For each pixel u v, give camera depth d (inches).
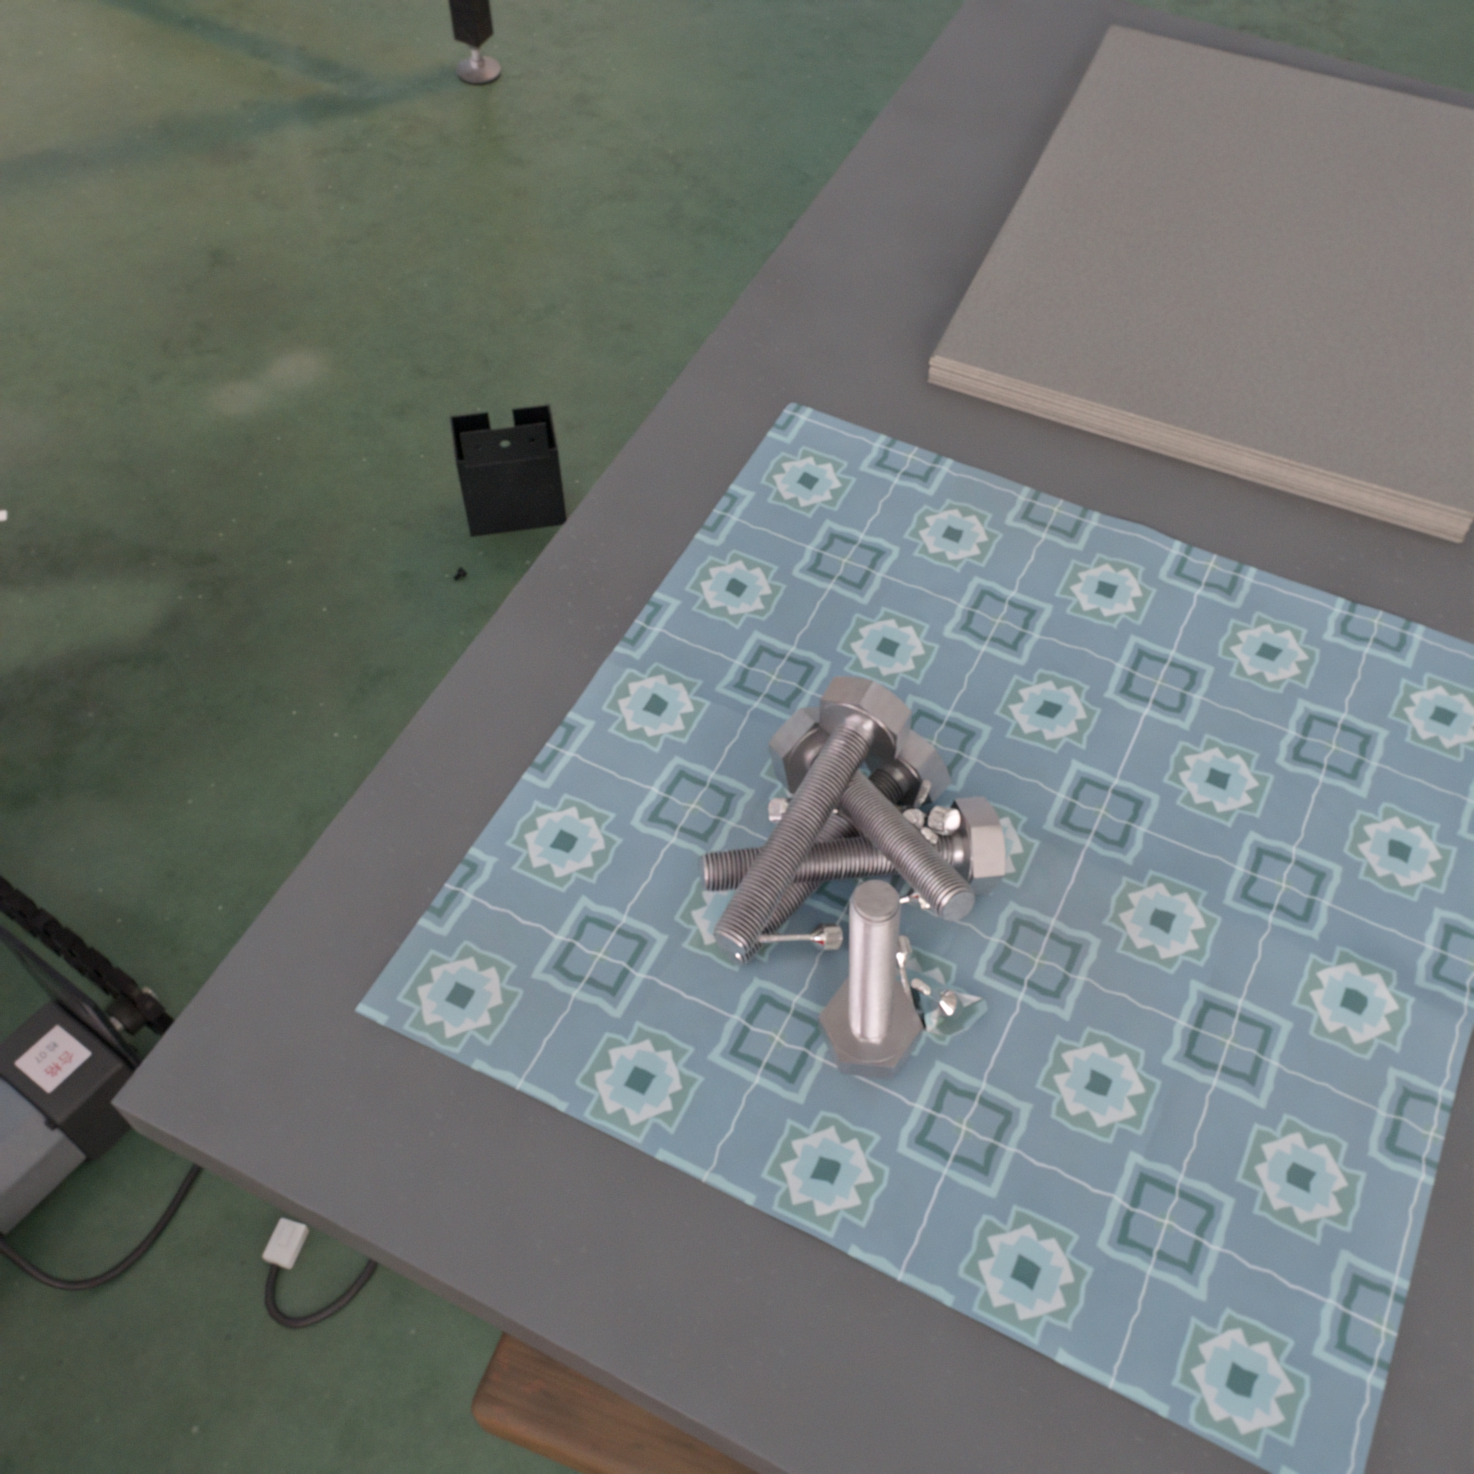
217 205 76.22
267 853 55.48
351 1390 45.29
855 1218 23.75
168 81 81.88
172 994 52.31
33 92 81.02
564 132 80.20
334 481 65.92
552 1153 24.35
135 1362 45.67
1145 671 29.97
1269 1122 24.78
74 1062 47.13
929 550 31.62
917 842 24.94
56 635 60.93
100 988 50.93
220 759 57.75
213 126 79.80
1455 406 33.23
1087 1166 24.31
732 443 33.37
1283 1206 24.04
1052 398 33.45
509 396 69.08
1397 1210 24.05
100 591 62.24
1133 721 29.28
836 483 32.70
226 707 59.10
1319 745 28.99
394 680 59.98
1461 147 38.44
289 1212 24.92
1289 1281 23.40
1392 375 33.75
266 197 76.66
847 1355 22.70
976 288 35.21
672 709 29.19
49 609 61.66
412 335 71.23
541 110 81.23
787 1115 24.73
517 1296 23.10
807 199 77.46
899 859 24.88
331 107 80.96
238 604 61.99
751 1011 25.74
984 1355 22.74
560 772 28.40
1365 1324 23.07
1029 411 34.02
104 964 48.82
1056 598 30.98
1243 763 28.74
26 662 60.15
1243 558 31.72
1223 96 39.55
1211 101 39.42
